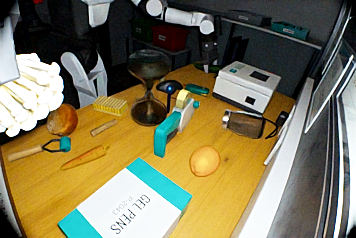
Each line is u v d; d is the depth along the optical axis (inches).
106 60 110.11
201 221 14.87
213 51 36.67
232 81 27.92
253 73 29.05
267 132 25.66
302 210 6.18
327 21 50.86
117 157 19.12
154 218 11.92
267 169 15.01
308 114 16.72
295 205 7.18
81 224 10.86
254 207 10.21
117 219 11.50
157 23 92.82
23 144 18.48
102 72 35.39
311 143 10.27
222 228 14.54
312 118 13.62
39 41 29.31
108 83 100.17
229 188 17.75
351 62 9.39
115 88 96.77
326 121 9.44
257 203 10.39
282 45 63.32
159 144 18.50
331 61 17.72
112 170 17.78
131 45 113.66
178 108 21.07
